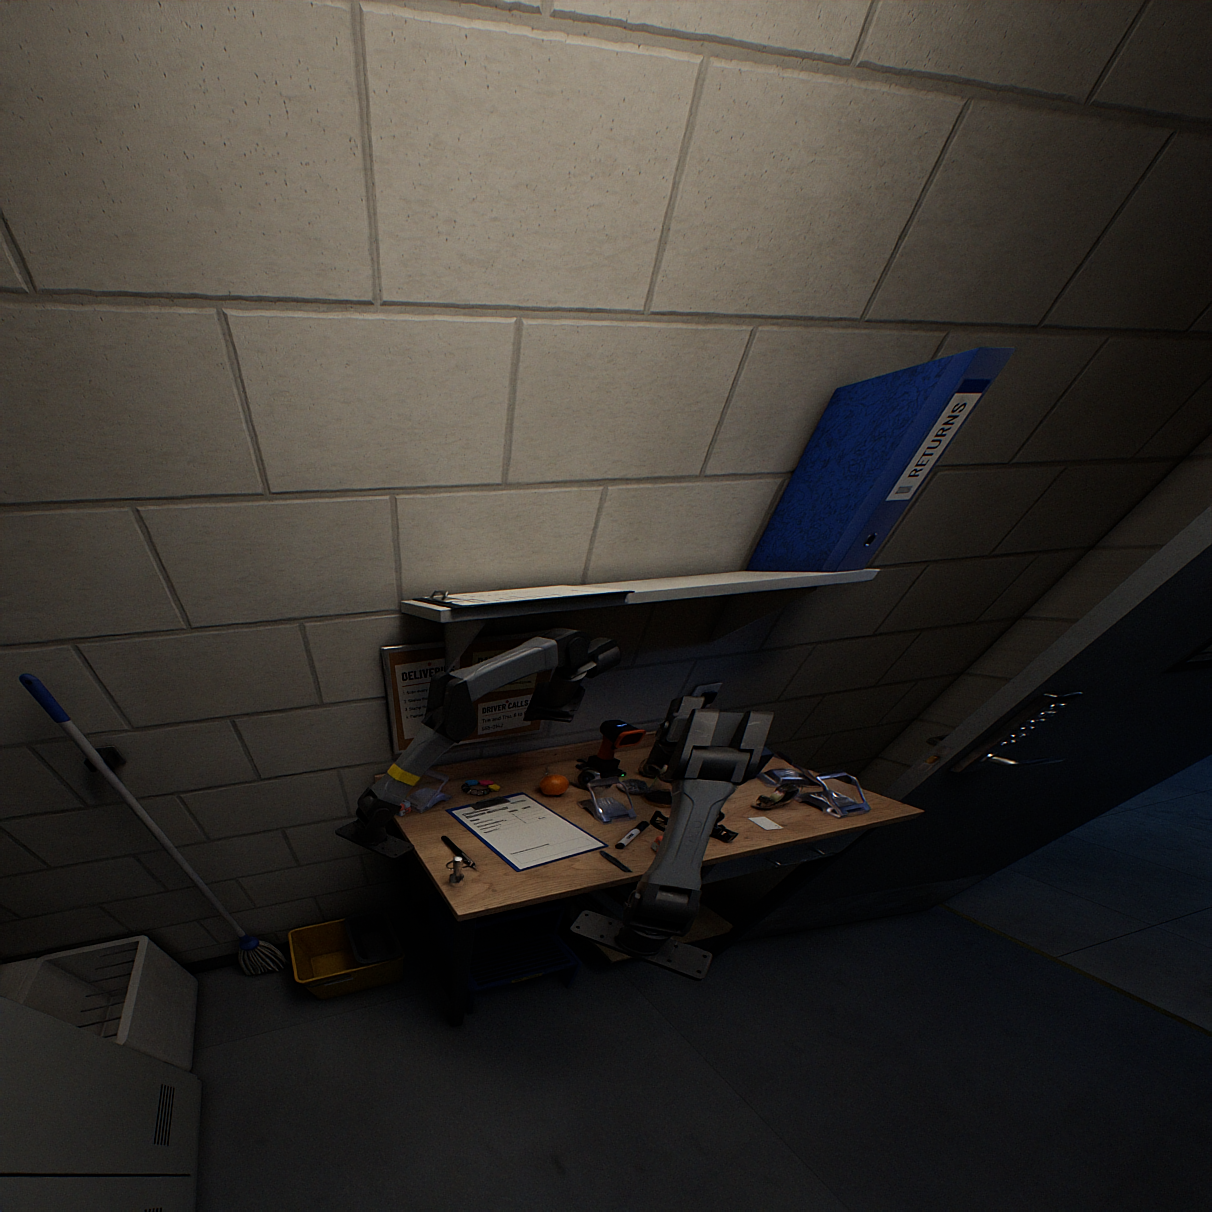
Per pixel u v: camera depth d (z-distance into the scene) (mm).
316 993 1443
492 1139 1133
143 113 405
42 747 839
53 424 535
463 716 720
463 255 516
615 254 545
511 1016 1425
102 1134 806
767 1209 986
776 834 882
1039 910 1675
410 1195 1044
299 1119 1200
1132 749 994
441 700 743
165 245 461
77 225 440
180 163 428
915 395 631
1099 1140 1058
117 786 880
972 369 587
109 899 1216
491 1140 1131
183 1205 974
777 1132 1110
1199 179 632
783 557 846
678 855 565
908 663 1315
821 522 776
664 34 441
